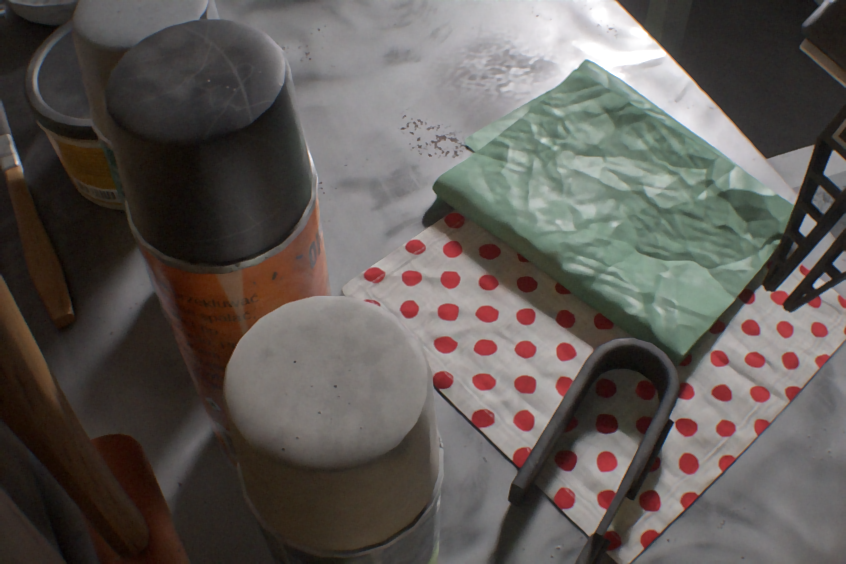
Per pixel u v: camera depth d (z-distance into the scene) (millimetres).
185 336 346
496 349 489
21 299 503
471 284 511
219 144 263
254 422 250
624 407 470
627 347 464
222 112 267
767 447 457
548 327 496
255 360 261
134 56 281
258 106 269
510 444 458
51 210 540
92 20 345
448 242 527
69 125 473
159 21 343
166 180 271
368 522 270
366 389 256
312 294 343
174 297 323
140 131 263
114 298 505
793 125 1765
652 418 466
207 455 453
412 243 527
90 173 509
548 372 481
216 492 442
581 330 495
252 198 285
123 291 507
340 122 580
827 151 374
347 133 575
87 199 545
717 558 424
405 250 524
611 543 429
